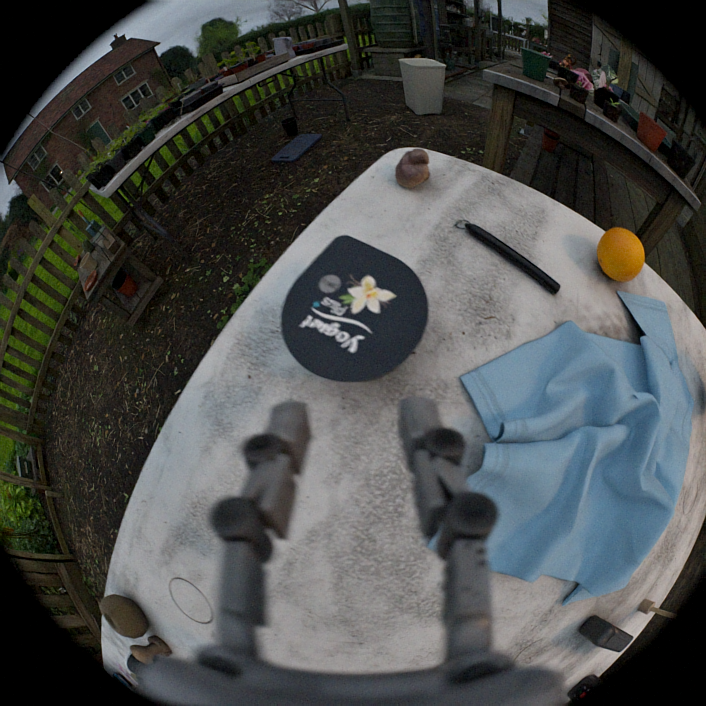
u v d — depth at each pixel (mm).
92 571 737
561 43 808
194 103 728
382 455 217
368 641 153
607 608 105
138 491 226
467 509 53
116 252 891
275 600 177
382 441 221
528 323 237
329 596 176
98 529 869
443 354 239
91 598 586
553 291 237
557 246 263
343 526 200
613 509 152
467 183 311
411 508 199
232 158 1780
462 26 1776
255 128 1977
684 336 193
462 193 305
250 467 73
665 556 99
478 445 209
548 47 986
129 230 1723
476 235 270
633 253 183
